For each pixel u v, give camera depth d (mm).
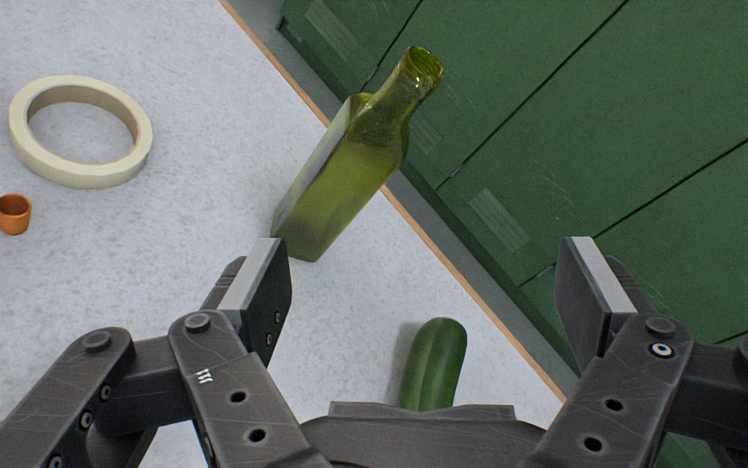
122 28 497
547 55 1319
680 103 1194
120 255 388
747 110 1127
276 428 77
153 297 384
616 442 72
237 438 75
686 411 100
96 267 375
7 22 438
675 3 1121
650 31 1169
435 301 525
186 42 530
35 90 398
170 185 438
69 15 474
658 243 1355
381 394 440
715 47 1113
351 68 1690
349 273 487
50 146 403
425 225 1721
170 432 345
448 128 1574
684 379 97
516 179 1514
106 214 398
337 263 486
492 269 1742
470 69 1454
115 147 430
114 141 433
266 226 467
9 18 441
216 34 559
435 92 1548
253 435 77
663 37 1160
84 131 423
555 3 1258
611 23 1207
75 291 359
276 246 140
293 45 1836
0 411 306
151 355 108
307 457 69
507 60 1383
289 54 1809
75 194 394
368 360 450
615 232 1409
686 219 1291
